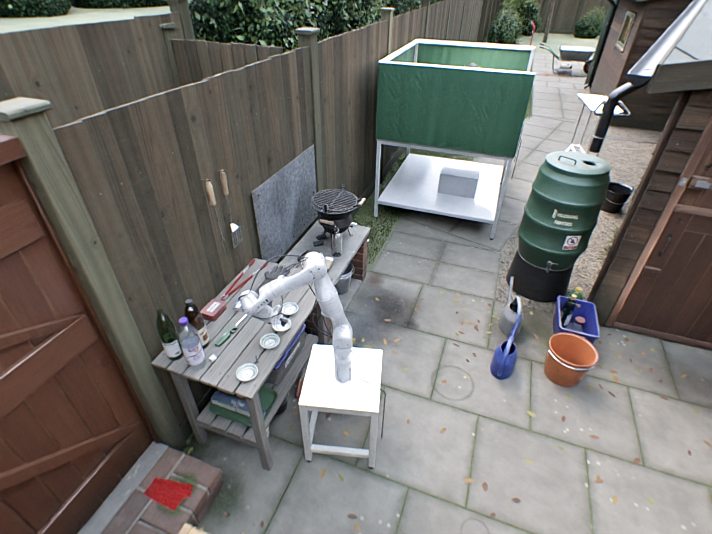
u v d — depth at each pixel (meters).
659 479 2.191
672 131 2.310
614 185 4.633
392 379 2.705
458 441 2.355
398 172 4.880
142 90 2.805
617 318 3.062
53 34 2.203
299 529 1.980
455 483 2.163
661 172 2.423
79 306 1.572
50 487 1.621
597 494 2.125
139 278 1.748
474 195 4.324
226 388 1.774
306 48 2.688
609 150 6.176
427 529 1.985
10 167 1.248
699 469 2.236
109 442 1.836
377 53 4.034
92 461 1.794
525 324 3.135
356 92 3.723
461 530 1.983
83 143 1.389
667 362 2.848
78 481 1.745
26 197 1.309
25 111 1.168
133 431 1.966
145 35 2.741
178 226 1.906
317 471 2.208
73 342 1.556
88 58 2.413
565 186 2.793
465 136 3.611
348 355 1.927
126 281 1.695
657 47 2.824
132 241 1.681
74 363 1.604
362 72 3.770
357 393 1.988
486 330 3.080
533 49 4.274
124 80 2.663
